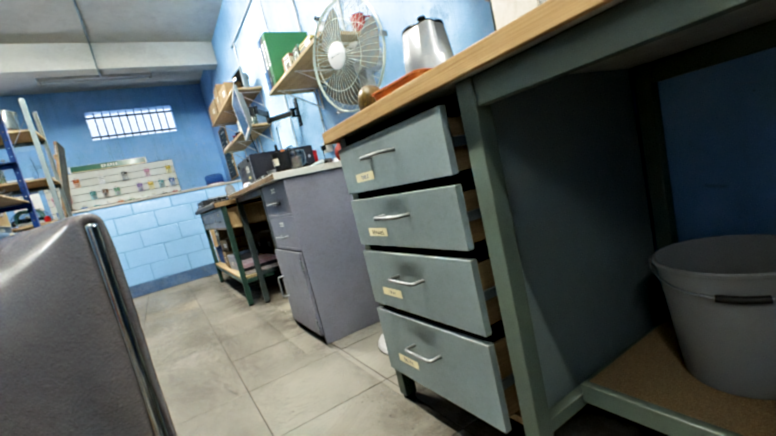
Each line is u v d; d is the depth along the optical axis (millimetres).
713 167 961
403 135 825
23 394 408
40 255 408
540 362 818
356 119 948
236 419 1333
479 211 784
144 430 435
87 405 413
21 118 5158
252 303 2853
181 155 6136
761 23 800
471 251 1324
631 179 1008
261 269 2800
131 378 427
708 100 935
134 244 4458
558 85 853
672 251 840
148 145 5905
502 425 804
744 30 819
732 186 940
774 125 852
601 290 936
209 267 4861
